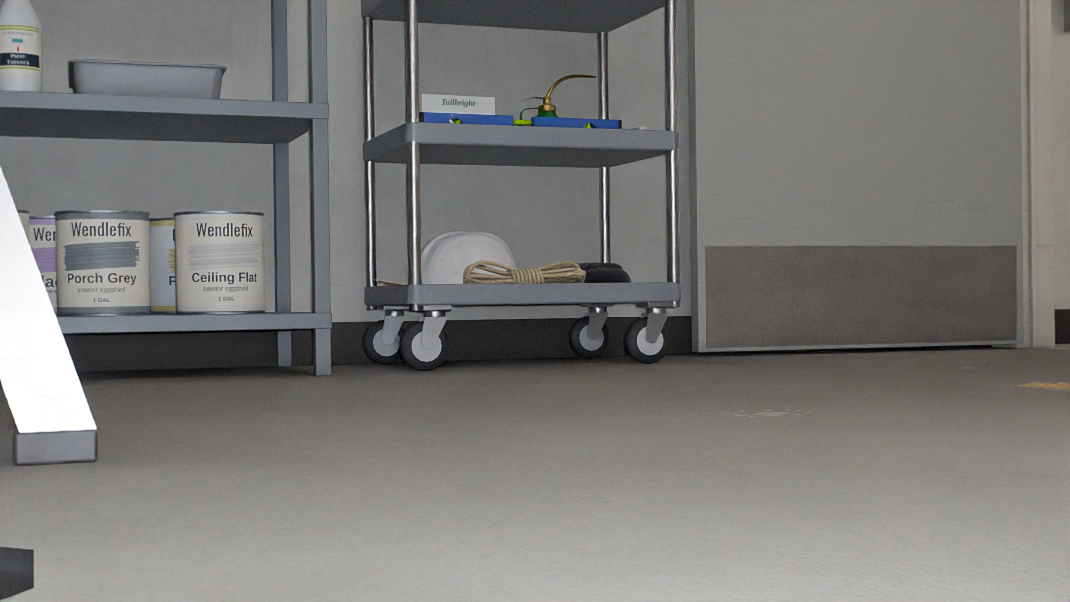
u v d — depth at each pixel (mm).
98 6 2922
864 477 1064
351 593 665
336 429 1520
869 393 1972
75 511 942
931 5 3415
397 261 3149
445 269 2942
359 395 2065
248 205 3031
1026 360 2883
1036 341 3548
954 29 3435
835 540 792
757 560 735
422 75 3172
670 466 1148
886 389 2051
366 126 3064
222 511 932
